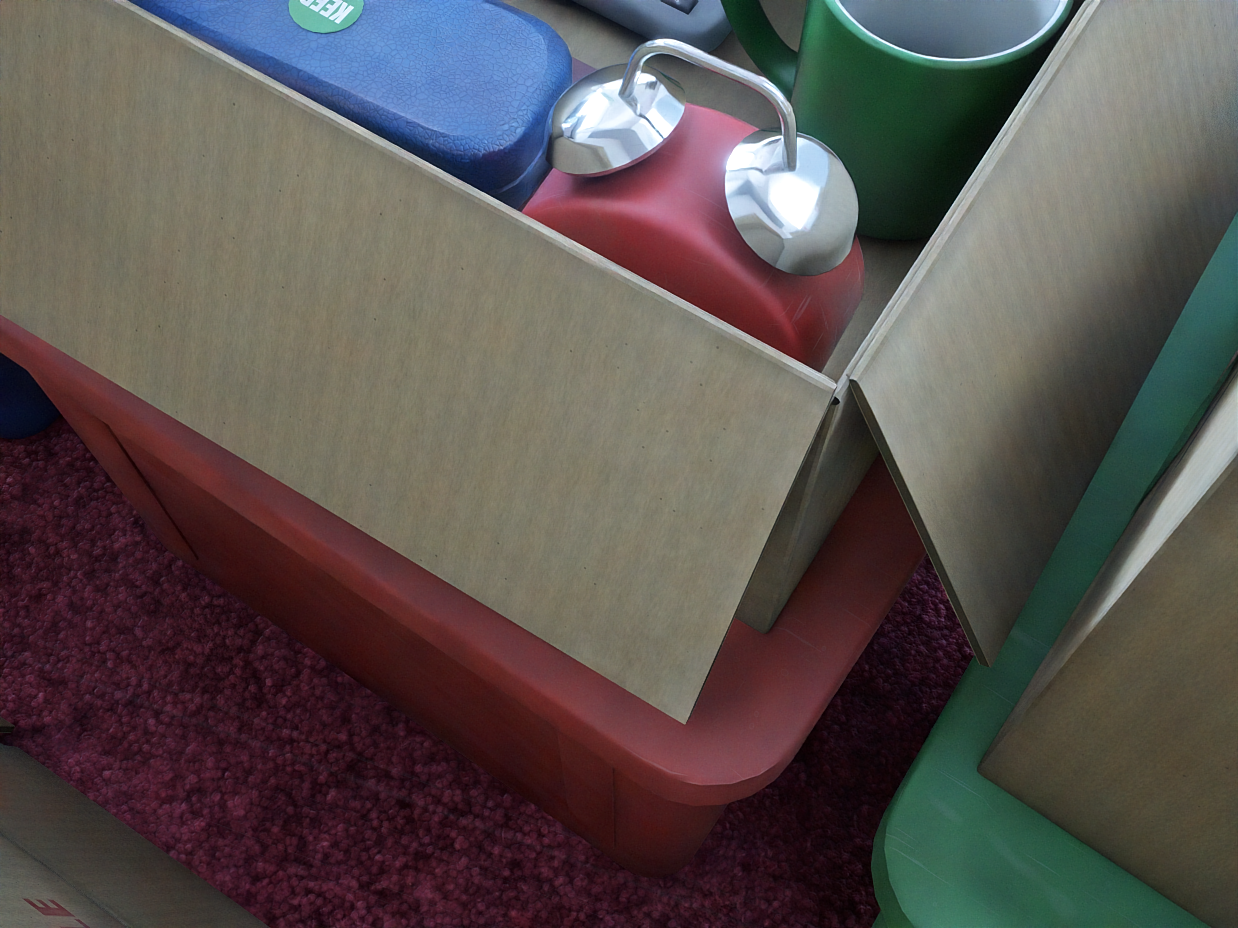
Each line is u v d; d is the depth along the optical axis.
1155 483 0.498
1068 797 0.447
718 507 0.388
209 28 0.510
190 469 0.530
